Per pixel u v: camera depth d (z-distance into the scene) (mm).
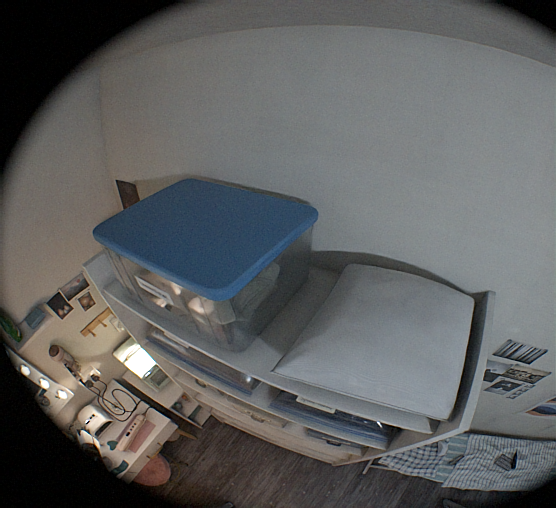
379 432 653
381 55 394
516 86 346
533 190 456
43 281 752
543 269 545
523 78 329
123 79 584
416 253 650
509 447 1016
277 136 580
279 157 614
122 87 606
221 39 441
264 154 621
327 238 716
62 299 860
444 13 193
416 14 224
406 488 1386
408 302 510
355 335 457
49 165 626
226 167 684
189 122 627
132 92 610
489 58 329
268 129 575
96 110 689
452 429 376
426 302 517
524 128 391
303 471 1490
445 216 566
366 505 1254
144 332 821
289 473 1462
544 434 1062
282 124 556
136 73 558
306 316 648
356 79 442
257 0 194
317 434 820
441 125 450
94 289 1033
